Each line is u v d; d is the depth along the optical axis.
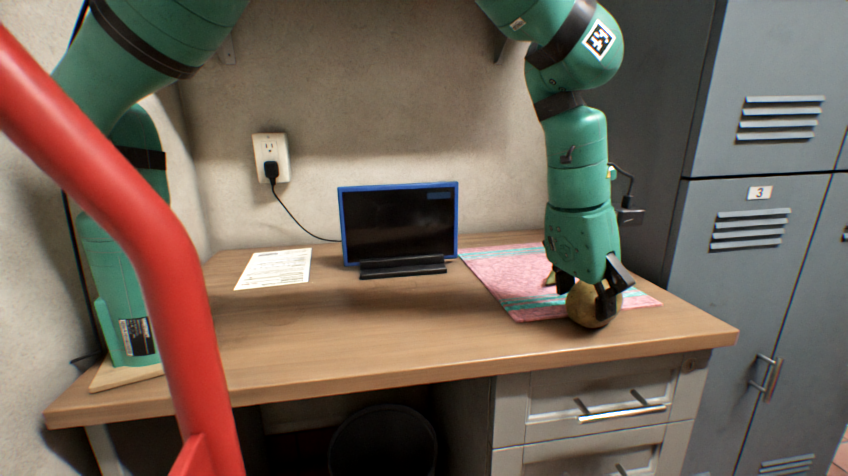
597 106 0.836
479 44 0.881
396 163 0.937
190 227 0.825
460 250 0.866
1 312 0.389
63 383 0.460
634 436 0.590
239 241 0.937
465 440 0.707
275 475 1.124
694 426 0.804
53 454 0.440
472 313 0.590
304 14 0.808
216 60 0.809
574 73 0.370
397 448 1.030
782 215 0.667
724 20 0.543
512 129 0.956
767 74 0.579
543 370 0.520
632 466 0.622
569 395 0.551
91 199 0.148
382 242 0.753
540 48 0.366
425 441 0.956
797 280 0.722
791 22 0.559
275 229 0.941
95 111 0.342
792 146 0.626
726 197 0.637
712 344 0.527
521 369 0.488
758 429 0.840
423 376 0.467
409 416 0.986
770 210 0.658
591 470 0.609
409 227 0.752
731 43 0.555
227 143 0.863
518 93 0.930
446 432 0.896
